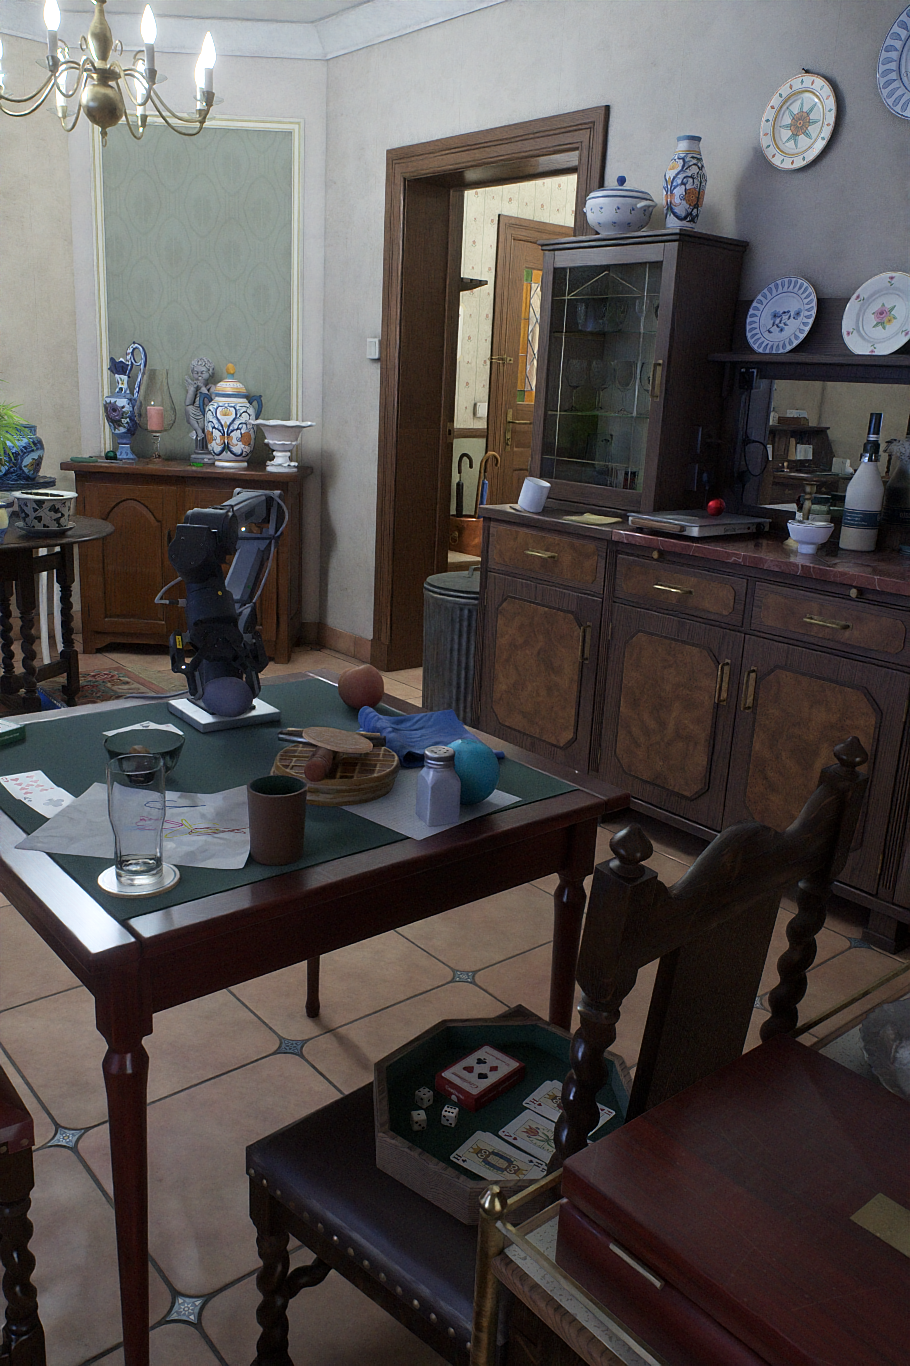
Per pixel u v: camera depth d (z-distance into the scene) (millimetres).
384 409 4664
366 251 4641
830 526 2769
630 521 3094
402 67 4306
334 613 5211
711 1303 625
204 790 1493
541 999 2365
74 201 4842
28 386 4909
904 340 2834
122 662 4856
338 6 4333
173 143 4771
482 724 3682
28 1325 1317
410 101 4297
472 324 6448
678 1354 652
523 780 1591
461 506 6405
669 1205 677
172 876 1228
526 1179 1096
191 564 1564
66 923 1121
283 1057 2120
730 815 2937
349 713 1863
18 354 4850
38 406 4957
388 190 4444
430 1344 1074
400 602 4864
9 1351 1316
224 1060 2102
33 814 1386
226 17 4539
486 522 3533
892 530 2964
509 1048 1371
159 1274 1602
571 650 3304
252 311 4950
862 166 2938
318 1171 1169
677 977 929
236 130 4752
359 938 1349
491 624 3577
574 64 3644
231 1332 1510
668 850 3162
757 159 3174
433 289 4585
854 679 2600
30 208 4742
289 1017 2252
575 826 1554
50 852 1282
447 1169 1105
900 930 2637
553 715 3403
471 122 4053
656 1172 704
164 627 4902
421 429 4715
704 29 3250
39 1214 1701
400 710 1892
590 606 3227
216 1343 1492
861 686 2585
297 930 1281
